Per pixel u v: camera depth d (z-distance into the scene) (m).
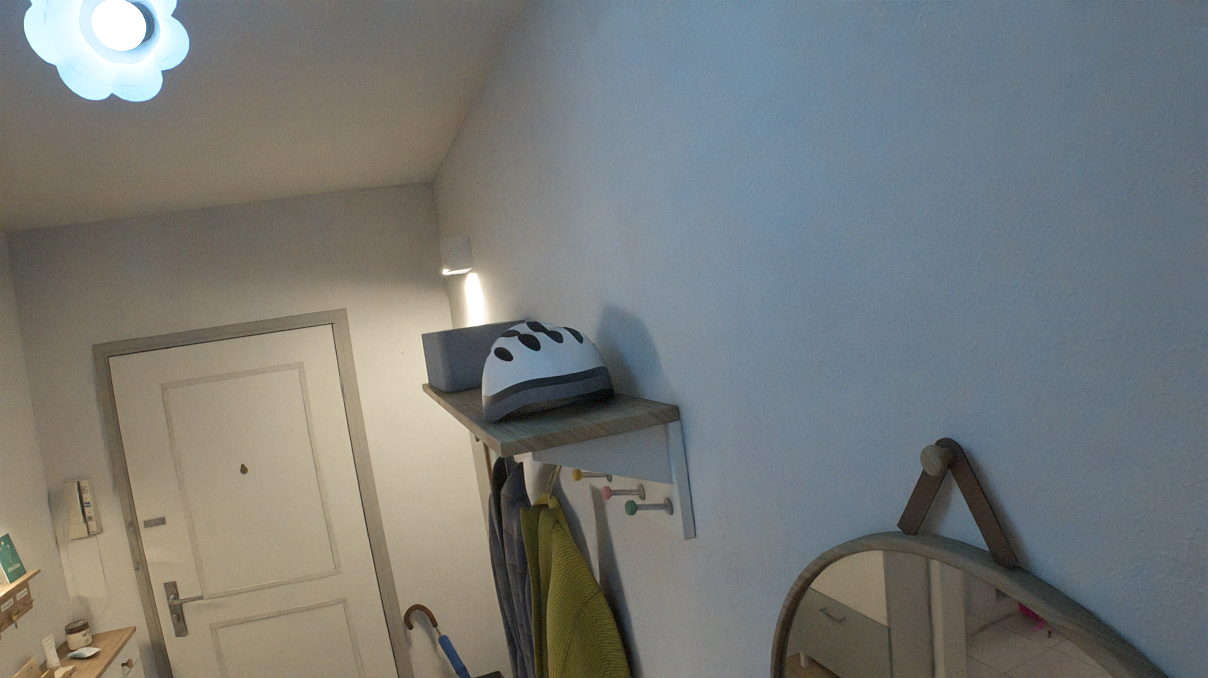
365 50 1.368
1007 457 0.423
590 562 1.412
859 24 0.493
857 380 0.562
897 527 0.534
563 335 0.965
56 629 2.189
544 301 1.445
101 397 2.373
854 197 0.533
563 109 1.159
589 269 1.153
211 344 2.505
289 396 2.599
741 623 0.814
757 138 0.646
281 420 2.586
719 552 0.847
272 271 2.611
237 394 2.533
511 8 1.289
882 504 0.549
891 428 0.529
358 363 2.715
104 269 2.397
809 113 0.568
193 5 1.034
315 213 2.670
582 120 1.081
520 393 0.932
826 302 0.587
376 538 2.708
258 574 2.534
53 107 1.308
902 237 0.490
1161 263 0.315
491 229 1.843
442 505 2.811
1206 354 0.300
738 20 0.641
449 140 2.215
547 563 1.258
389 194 2.769
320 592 2.611
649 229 0.908
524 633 1.543
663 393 0.942
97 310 2.386
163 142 1.676
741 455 0.764
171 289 2.481
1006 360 0.416
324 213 2.682
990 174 0.408
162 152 1.755
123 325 2.417
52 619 2.176
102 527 2.368
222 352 2.518
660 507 0.920
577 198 1.157
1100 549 0.364
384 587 2.709
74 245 2.361
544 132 1.278
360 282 2.725
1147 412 0.331
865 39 0.490
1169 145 0.303
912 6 0.441
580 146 1.107
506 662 2.879
